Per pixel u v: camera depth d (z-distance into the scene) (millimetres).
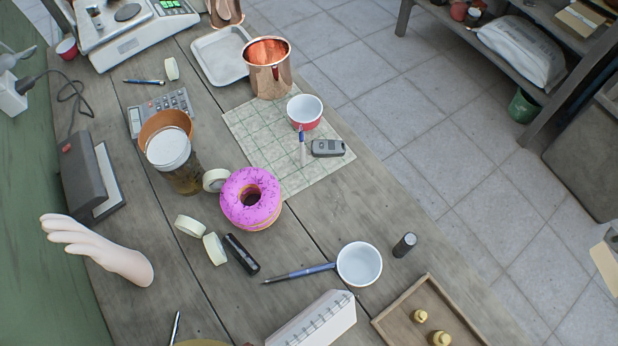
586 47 1148
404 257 554
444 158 1647
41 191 509
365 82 1895
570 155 1433
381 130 1729
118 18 710
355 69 1947
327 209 598
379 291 527
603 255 1362
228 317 506
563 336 1189
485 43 1634
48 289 386
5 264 327
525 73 1506
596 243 1397
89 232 388
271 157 645
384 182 624
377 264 515
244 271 544
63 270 456
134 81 752
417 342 477
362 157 650
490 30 1565
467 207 1515
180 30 826
